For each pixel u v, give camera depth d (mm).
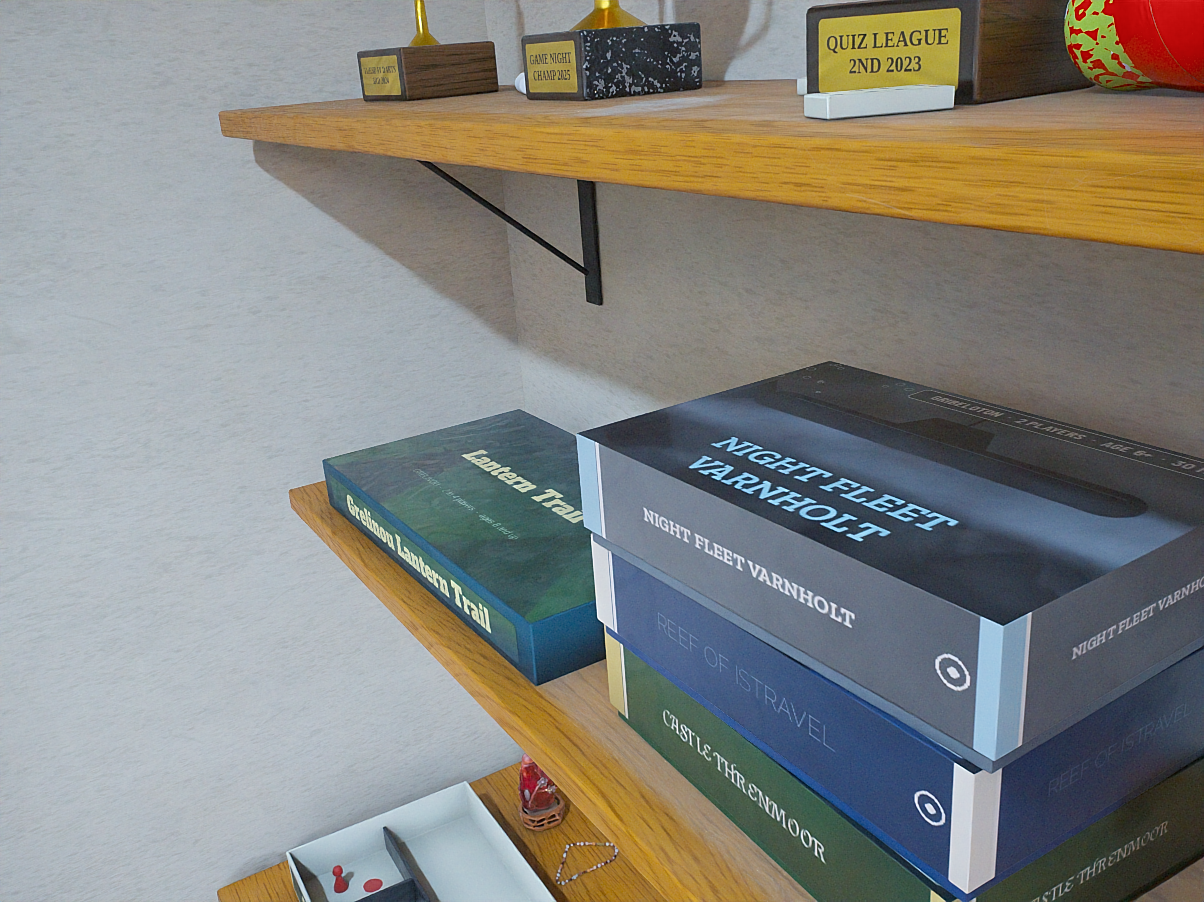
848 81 446
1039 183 271
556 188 1058
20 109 910
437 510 887
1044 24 417
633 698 645
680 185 399
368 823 1176
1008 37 405
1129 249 564
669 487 529
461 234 1145
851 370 664
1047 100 406
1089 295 590
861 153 319
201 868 1181
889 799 449
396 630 1230
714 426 587
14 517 990
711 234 864
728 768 563
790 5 729
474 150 539
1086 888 481
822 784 487
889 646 426
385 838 1184
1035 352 629
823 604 453
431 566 832
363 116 673
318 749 1218
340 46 1031
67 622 1039
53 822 1083
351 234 1084
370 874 1160
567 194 1043
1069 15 401
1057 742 427
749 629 508
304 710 1196
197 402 1049
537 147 484
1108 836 478
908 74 423
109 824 1114
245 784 1182
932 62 413
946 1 402
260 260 1044
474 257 1160
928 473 505
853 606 437
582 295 1065
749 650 512
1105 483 480
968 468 507
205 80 978
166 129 972
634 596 598
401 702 1259
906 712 432
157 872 1155
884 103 386
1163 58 359
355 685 1221
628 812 593
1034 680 395
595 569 631
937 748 419
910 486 493
